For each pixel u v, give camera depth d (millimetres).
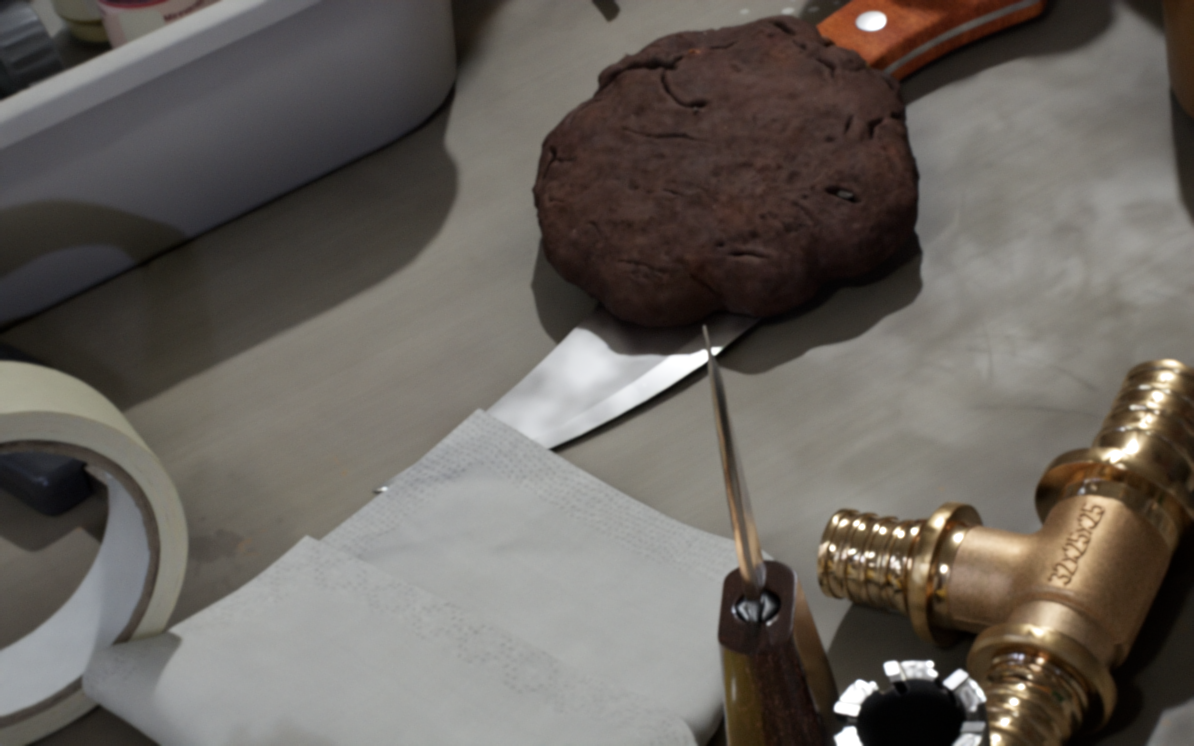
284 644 690
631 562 700
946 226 779
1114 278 749
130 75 782
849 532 659
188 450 768
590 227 767
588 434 742
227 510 747
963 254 769
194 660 679
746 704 540
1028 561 635
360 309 801
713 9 881
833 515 664
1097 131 798
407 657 687
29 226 805
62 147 794
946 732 564
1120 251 757
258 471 756
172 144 813
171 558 687
